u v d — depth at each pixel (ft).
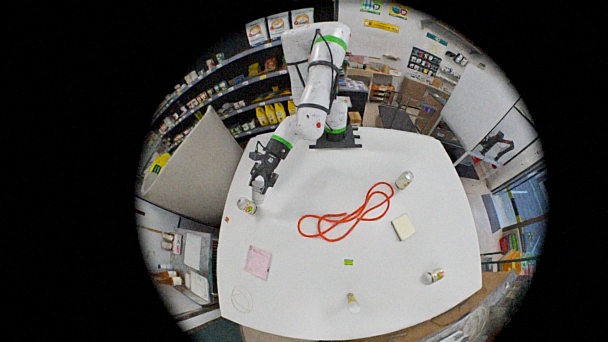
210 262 1.503
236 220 1.819
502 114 1.367
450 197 2.172
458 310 1.431
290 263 1.632
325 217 1.931
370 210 1.965
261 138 2.637
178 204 1.256
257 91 3.475
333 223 1.899
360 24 3.101
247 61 2.092
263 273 1.505
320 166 2.299
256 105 3.249
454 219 1.977
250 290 1.384
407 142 2.723
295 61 1.027
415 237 1.841
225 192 2.268
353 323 1.300
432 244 1.791
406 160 2.470
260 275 1.485
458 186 2.308
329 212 1.964
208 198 1.864
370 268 1.653
